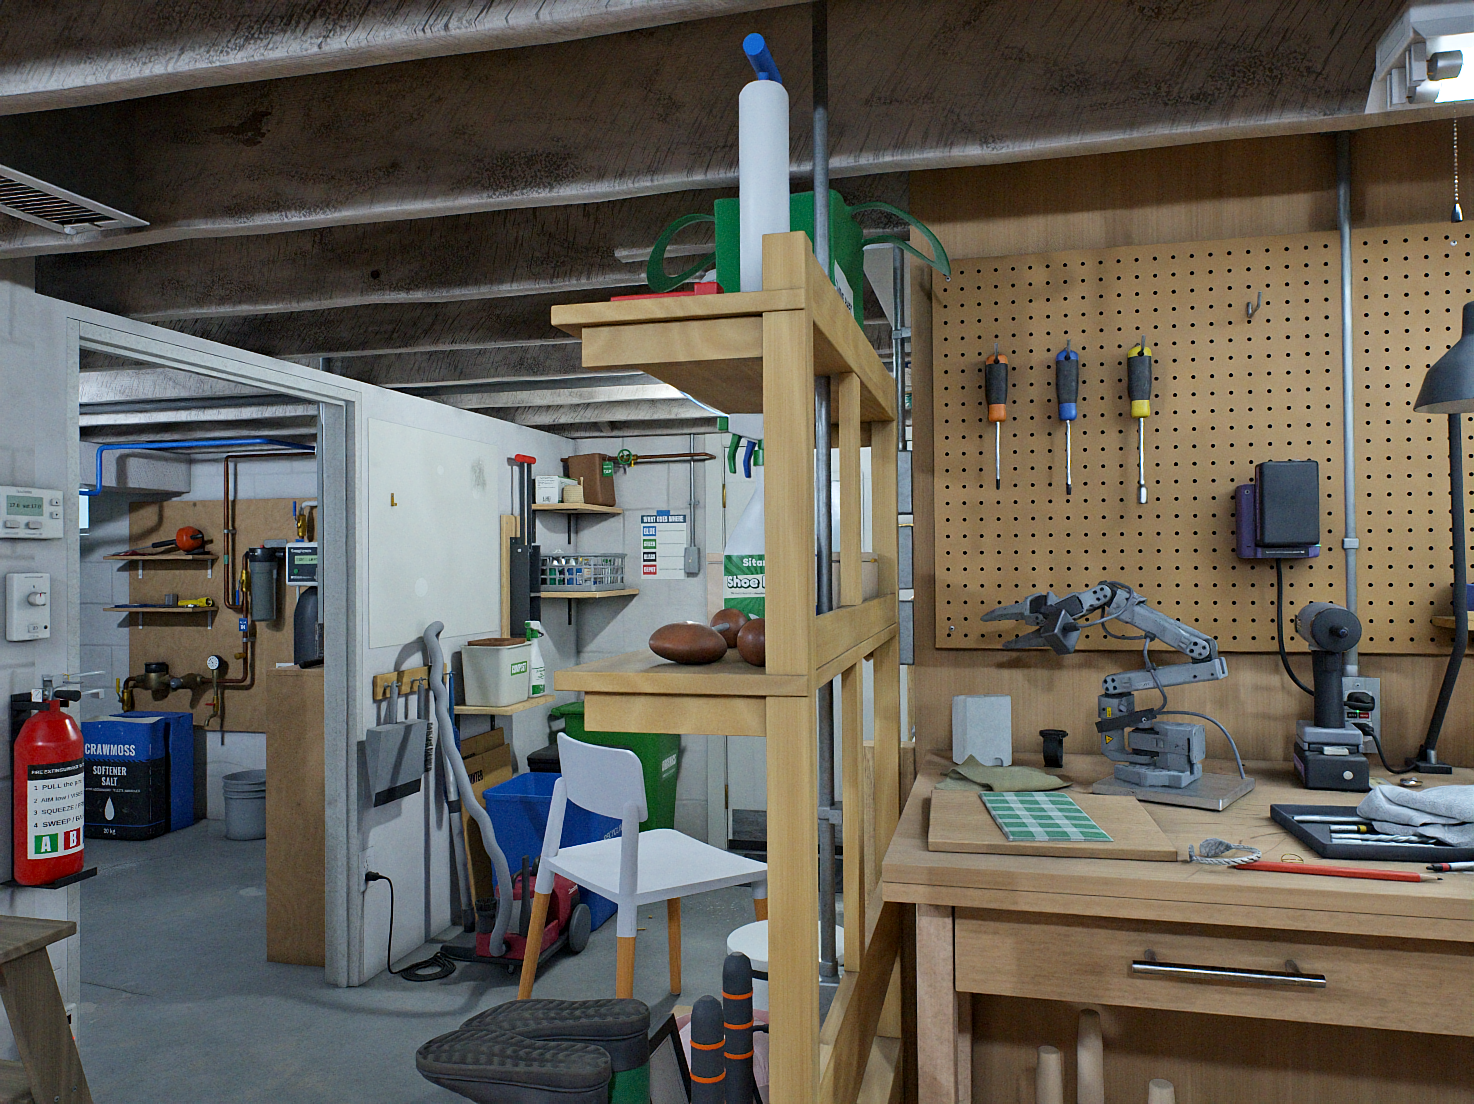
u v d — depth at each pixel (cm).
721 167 144.0
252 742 490.8
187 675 485.2
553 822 262.9
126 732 458.1
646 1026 109.7
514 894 303.7
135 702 504.6
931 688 165.5
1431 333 146.8
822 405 122.6
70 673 207.6
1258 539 144.7
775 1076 89.9
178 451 489.9
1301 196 153.4
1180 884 96.8
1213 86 129.1
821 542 122.5
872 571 156.0
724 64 144.2
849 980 117.1
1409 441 147.3
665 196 177.2
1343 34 125.6
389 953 299.5
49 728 192.0
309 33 107.4
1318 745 135.6
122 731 458.6
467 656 348.0
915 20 137.9
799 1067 89.4
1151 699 157.7
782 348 90.4
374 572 307.6
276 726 317.2
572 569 405.0
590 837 337.5
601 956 319.2
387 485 314.6
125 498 509.3
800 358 90.0
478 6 102.8
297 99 160.4
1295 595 150.6
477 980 301.7
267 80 161.6
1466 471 145.6
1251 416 152.2
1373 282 148.6
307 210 159.7
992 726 149.8
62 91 115.6
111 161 156.0
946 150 136.8
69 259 225.9
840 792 423.9
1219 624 153.0
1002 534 160.5
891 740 162.8
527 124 151.1
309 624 448.1
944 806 121.5
